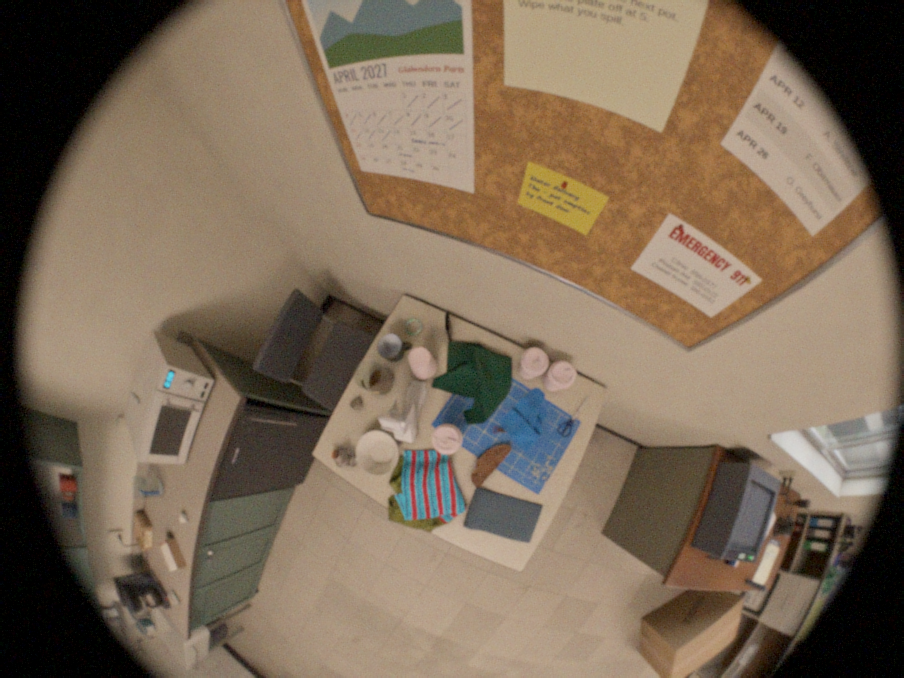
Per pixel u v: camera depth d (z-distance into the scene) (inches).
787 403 12.39
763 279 7.98
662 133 6.48
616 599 42.73
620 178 9.97
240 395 30.44
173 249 24.12
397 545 53.01
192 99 9.89
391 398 35.69
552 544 51.07
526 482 31.08
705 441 31.80
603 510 52.63
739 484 21.21
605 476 55.48
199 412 28.39
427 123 11.95
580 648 37.61
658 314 16.91
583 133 8.84
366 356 37.85
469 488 31.38
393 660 39.25
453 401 35.04
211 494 26.24
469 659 39.46
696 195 7.85
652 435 43.94
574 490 55.17
